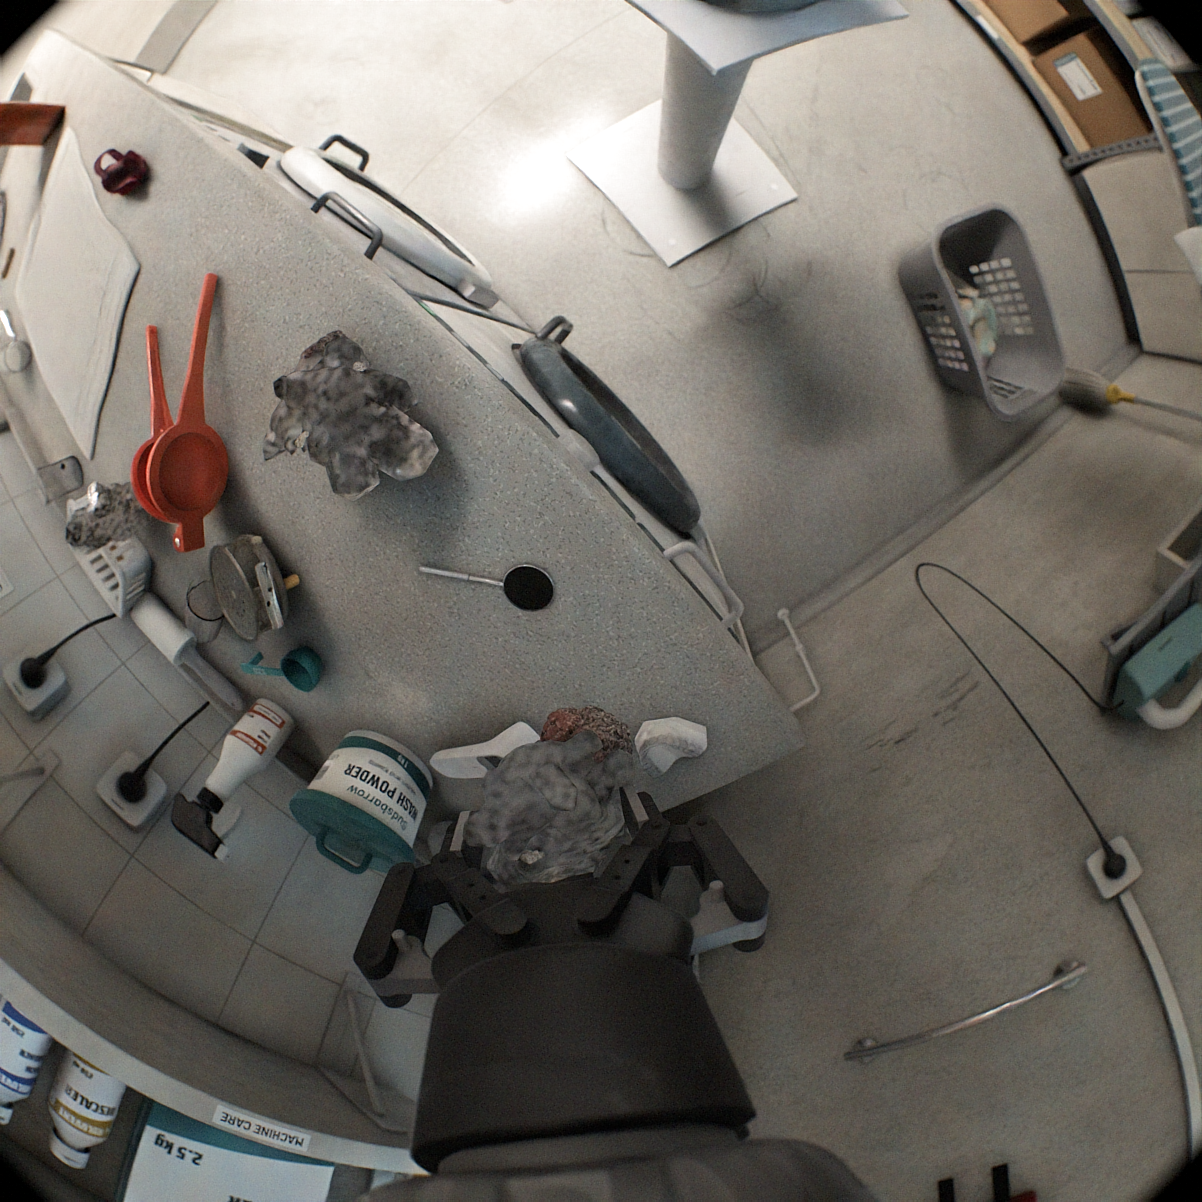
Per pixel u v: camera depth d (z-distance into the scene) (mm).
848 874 638
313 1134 102
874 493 1096
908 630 930
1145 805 248
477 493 287
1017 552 751
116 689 337
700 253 816
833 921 585
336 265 197
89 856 206
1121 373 576
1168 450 390
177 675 434
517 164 701
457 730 422
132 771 297
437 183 726
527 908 118
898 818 642
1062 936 252
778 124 561
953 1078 216
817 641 1178
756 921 102
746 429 1060
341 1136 114
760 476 1125
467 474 280
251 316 212
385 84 505
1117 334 552
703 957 705
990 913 377
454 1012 61
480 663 368
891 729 796
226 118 288
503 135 647
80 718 273
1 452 206
